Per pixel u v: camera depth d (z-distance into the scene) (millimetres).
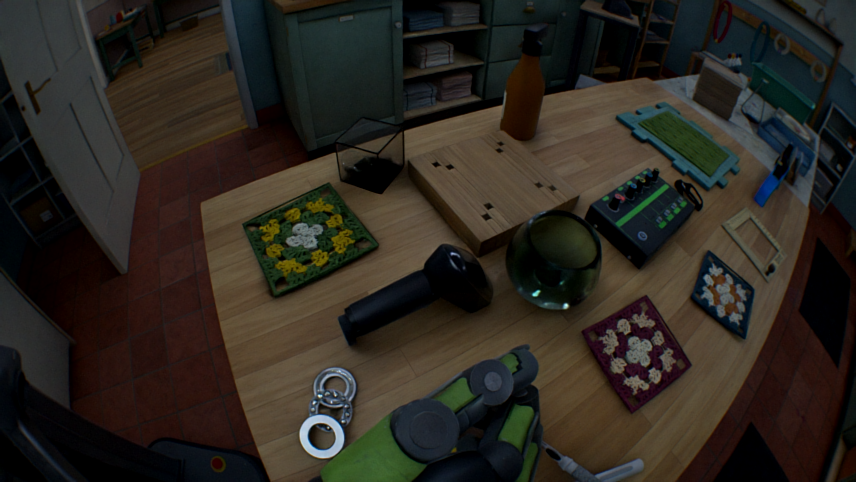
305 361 378
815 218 1777
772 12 1704
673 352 365
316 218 520
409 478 94
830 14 1078
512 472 101
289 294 438
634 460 287
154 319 1287
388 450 100
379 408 346
